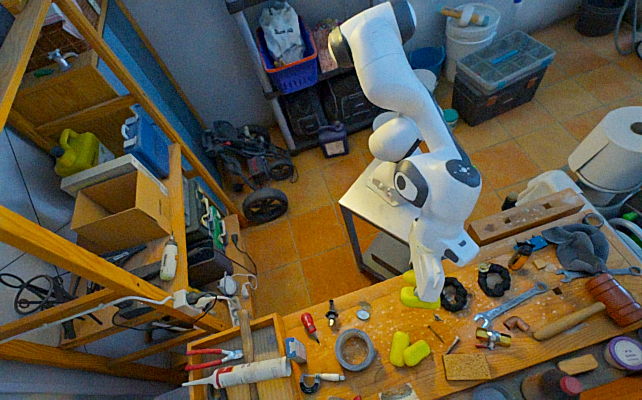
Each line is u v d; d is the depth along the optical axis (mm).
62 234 1419
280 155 2506
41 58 1359
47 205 1394
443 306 1008
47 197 1408
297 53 2063
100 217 1316
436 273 684
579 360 898
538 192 1344
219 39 2185
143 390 1437
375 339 1013
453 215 642
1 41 854
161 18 1996
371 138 1038
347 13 2254
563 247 1025
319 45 2173
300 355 952
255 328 1074
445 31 2478
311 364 1012
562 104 2373
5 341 910
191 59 2232
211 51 2231
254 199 2100
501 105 2342
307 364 1014
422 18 2462
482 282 1014
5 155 1283
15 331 923
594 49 2585
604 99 2326
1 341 910
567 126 2271
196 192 1776
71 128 1504
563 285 990
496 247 1086
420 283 727
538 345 924
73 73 1325
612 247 1018
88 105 1443
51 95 1368
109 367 1344
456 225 665
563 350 907
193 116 2504
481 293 1022
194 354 1022
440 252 692
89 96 1414
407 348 933
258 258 2206
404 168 700
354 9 2266
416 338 993
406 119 1021
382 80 711
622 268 983
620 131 1242
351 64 840
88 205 1273
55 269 1325
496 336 926
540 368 934
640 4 2504
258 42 2045
